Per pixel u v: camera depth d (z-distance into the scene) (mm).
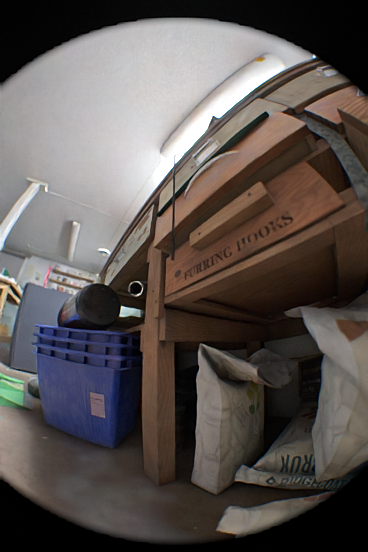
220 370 300
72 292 3109
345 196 103
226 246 227
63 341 424
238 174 189
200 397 254
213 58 473
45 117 744
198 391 274
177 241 338
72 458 201
